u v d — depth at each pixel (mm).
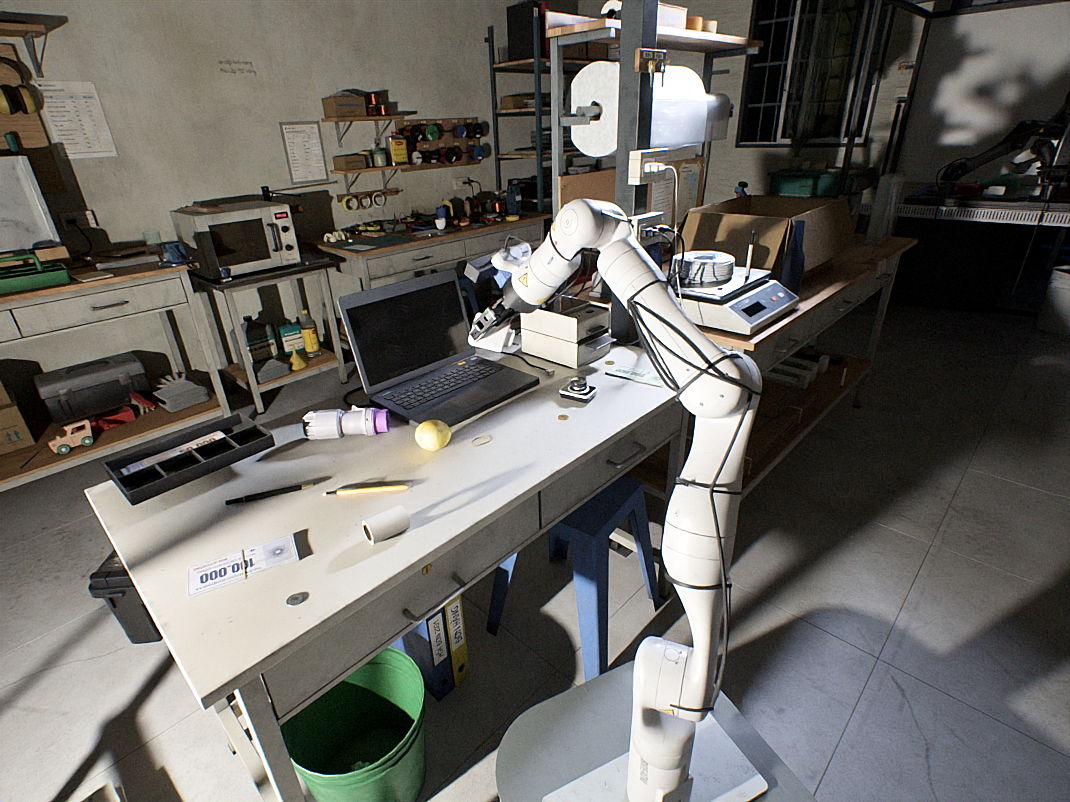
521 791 936
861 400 2680
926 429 2501
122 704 1442
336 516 897
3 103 2174
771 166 4545
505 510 914
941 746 1262
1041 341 3358
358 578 770
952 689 1384
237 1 2710
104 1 2375
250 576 779
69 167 2447
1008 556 1781
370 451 1075
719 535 687
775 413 2056
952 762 1230
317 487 973
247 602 739
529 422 1153
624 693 1088
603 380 1324
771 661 1476
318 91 3095
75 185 2478
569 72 4378
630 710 1056
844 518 1980
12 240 2221
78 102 2405
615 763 960
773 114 6629
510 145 4179
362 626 816
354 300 1220
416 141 3494
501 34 3842
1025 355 3182
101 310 2133
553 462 1013
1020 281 4494
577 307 1416
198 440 1060
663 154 1356
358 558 807
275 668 726
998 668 1430
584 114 1529
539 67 3584
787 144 4418
